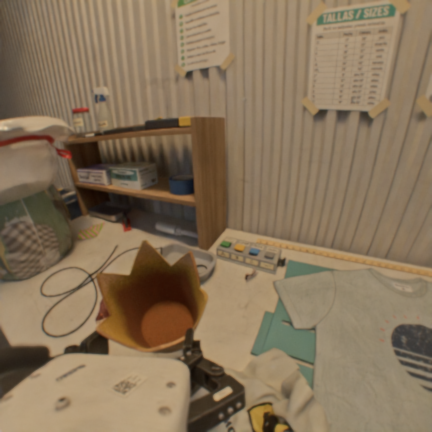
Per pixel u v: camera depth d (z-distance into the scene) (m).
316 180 0.646
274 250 0.631
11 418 0.058
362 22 0.406
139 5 0.641
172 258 0.674
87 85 0.945
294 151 0.646
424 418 0.222
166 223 0.823
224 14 0.540
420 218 0.518
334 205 0.639
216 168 0.668
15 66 1.222
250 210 0.806
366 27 0.406
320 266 0.584
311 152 0.616
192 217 0.956
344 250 0.679
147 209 1.105
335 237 0.690
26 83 1.232
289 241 0.744
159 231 0.853
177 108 0.777
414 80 0.406
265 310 0.467
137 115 0.866
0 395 0.089
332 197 0.643
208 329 0.426
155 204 1.058
